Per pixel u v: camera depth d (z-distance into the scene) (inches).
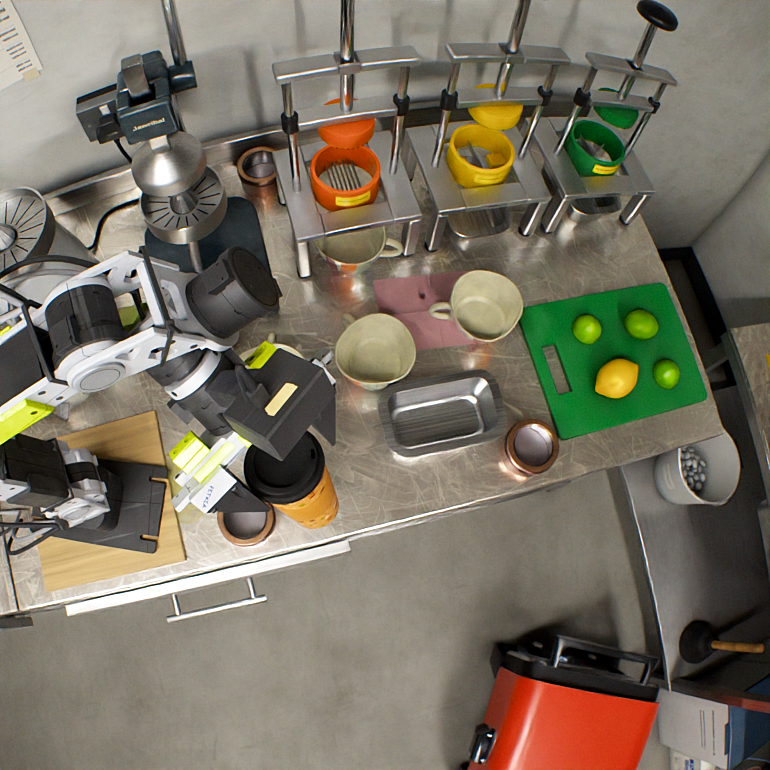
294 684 70.20
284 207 40.59
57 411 38.50
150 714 69.55
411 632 71.08
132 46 27.60
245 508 24.77
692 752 58.82
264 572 39.55
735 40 28.14
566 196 35.31
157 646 70.78
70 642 70.75
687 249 74.97
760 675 52.11
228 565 37.51
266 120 38.91
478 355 38.99
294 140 30.08
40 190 38.39
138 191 40.92
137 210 40.67
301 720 69.56
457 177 35.54
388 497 37.67
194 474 23.18
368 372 38.55
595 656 68.64
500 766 55.28
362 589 71.82
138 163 27.44
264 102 36.90
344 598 71.67
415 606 71.52
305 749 69.03
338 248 39.82
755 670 54.62
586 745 54.69
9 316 17.64
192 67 23.34
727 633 63.14
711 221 66.50
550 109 40.93
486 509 73.16
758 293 62.39
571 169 35.56
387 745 69.10
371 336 38.57
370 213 34.88
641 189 35.46
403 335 37.14
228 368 21.90
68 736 68.94
